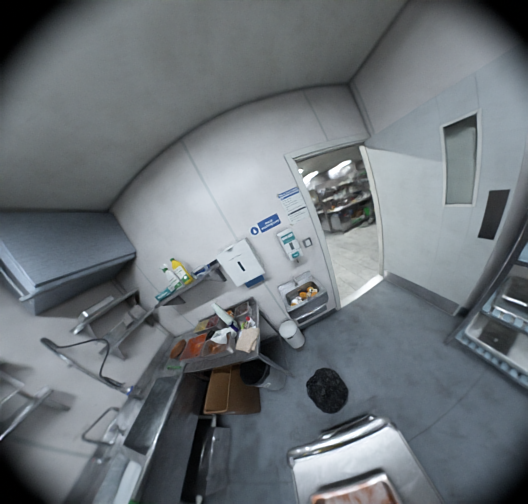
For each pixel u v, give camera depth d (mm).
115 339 546
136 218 718
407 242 874
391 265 1204
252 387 917
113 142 289
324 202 3610
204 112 480
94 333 483
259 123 629
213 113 520
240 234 940
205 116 513
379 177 840
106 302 585
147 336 938
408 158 514
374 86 384
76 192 301
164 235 828
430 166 411
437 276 649
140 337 858
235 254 865
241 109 563
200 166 693
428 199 530
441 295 637
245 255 879
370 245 2290
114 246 609
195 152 643
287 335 1150
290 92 535
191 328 1248
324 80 463
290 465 152
